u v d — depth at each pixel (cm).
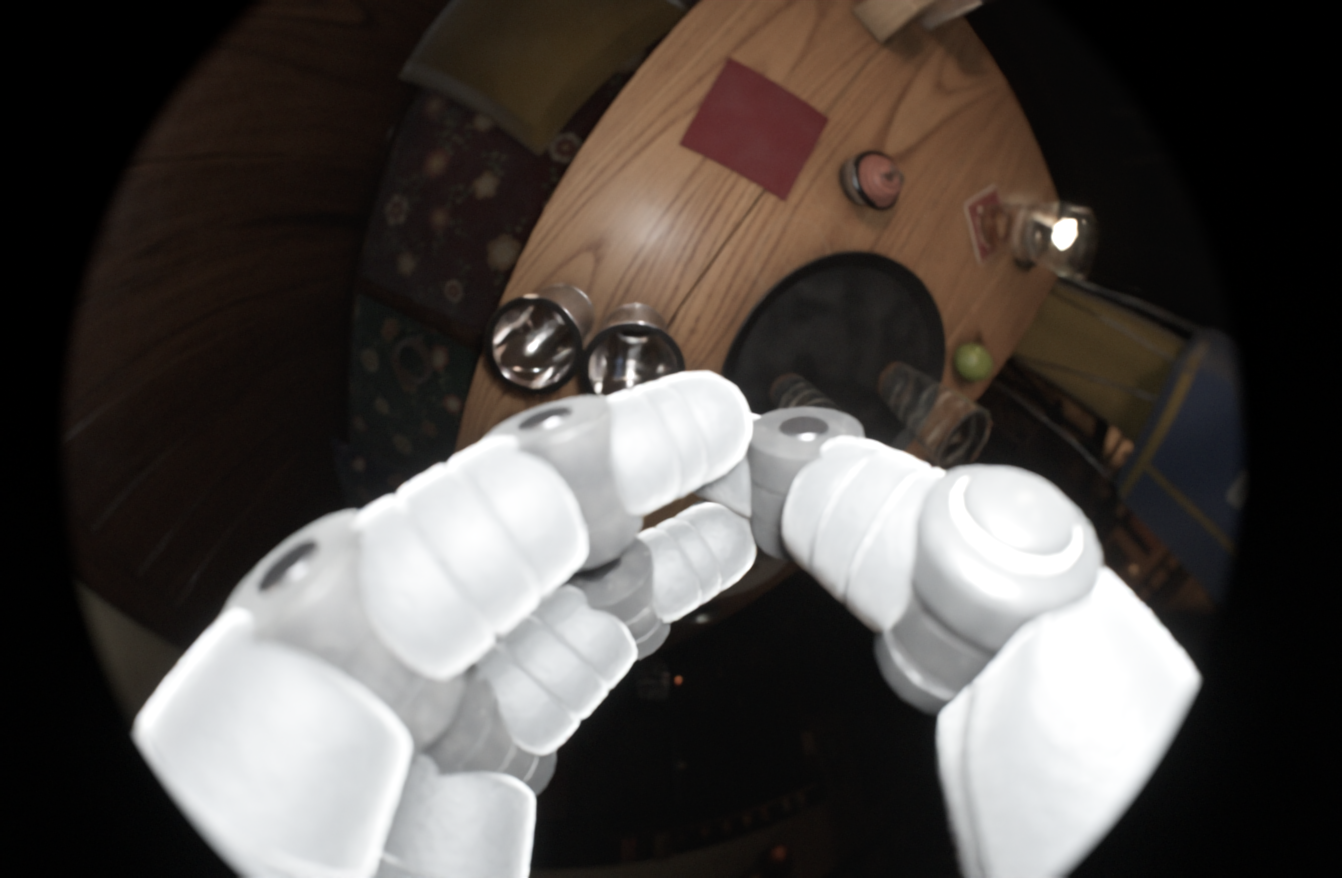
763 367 35.6
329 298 43.3
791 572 63.3
